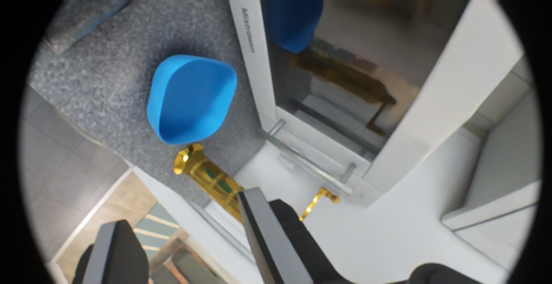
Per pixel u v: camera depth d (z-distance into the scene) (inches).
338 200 11.25
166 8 7.47
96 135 7.92
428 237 16.67
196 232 18.42
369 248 16.84
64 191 39.21
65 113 6.41
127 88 8.08
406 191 18.65
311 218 18.35
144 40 7.55
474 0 3.55
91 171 43.39
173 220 81.94
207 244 17.91
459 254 15.64
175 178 13.71
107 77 7.14
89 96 6.91
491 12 3.45
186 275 82.29
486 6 3.44
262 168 20.72
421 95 6.46
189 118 11.36
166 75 7.63
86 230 48.90
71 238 45.35
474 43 4.23
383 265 16.12
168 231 82.97
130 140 9.51
